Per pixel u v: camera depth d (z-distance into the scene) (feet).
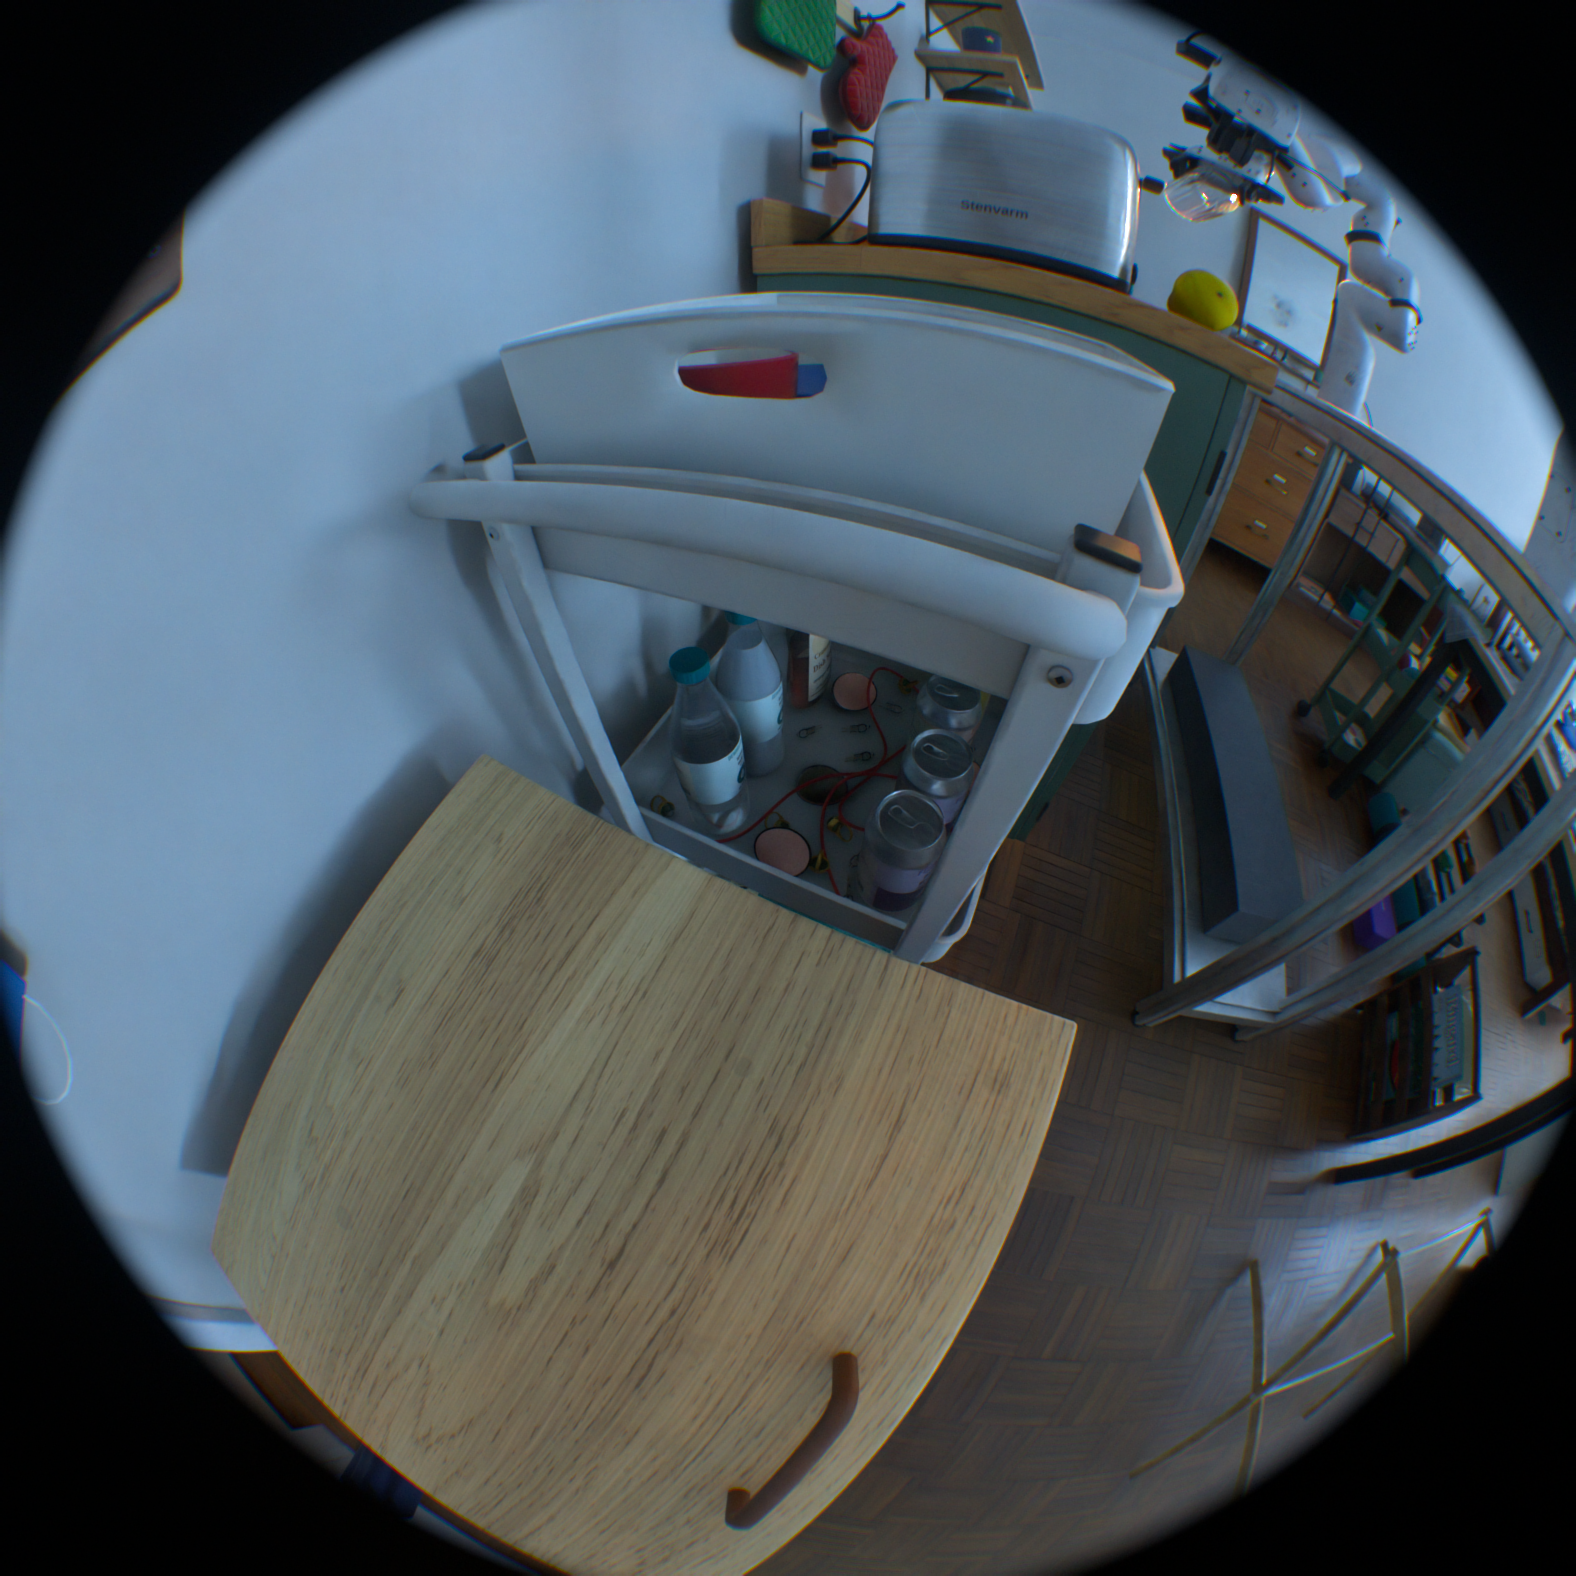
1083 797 3.396
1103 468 0.436
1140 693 4.078
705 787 1.489
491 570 1.035
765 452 0.611
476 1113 0.540
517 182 0.452
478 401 0.773
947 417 0.477
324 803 0.786
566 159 0.484
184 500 0.287
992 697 2.054
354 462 0.590
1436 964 1.424
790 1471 0.184
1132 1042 2.363
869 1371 0.347
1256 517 5.028
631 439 0.666
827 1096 0.594
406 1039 0.588
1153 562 0.563
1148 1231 1.651
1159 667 3.566
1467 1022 1.257
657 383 0.570
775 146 0.893
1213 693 2.931
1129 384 0.348
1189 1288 1.326
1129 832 3.218
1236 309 0.695
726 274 1.180
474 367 0.713
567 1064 0.602
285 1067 0.501
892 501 0.598
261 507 0.448
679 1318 0.395
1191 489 1.160
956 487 0.544
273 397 0.358
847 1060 0.623
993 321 0.969
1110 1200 1.821
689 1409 0.296
